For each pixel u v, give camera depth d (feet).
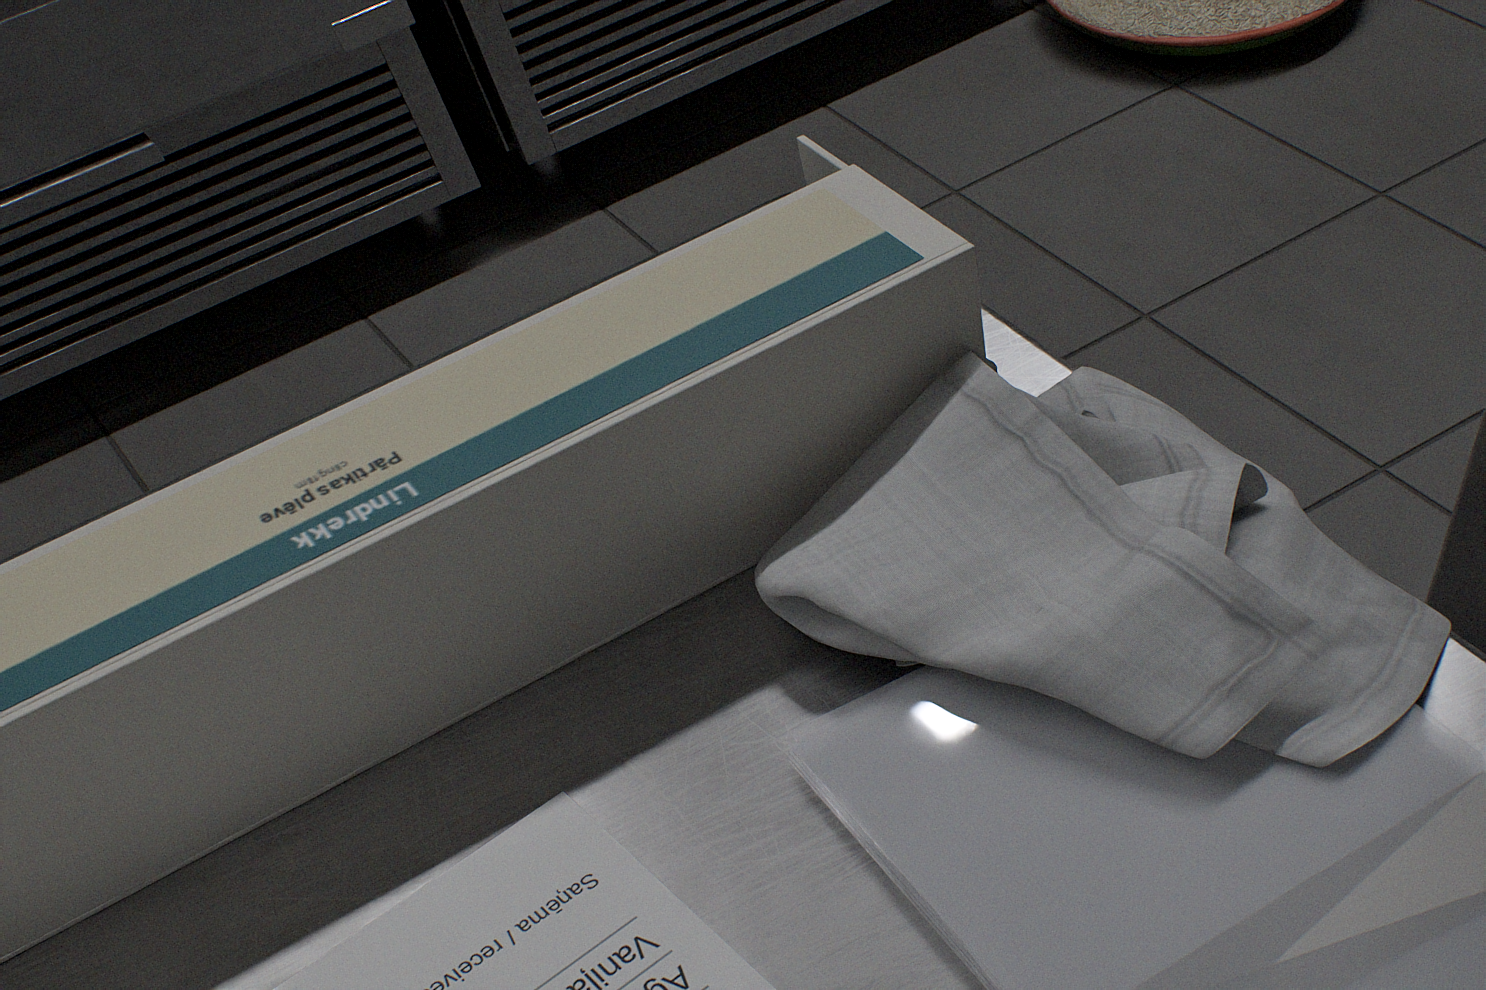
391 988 1.296
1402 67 6.199
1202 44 6.114
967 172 6.175
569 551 1.367
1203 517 1.340
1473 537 1.693
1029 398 1.402
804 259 1.376
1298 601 1.328
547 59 5.693
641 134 6.629
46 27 4.655
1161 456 1.484
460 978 1.293
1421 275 5.481
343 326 6.116
